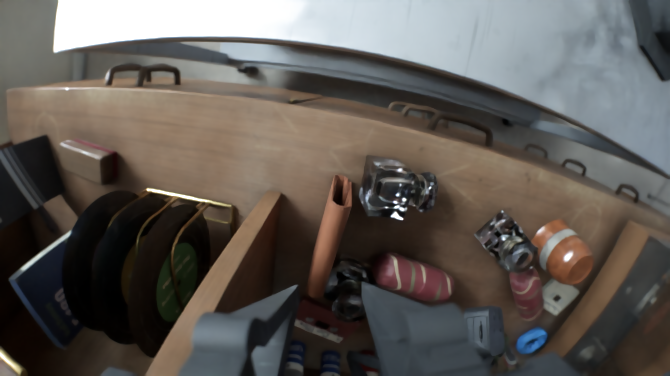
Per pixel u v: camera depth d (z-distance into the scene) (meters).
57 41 0.184
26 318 0.280
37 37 0.492
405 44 0.217
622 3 0.169
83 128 0.262
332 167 0.293
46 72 0.612
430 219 0.320
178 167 0.290
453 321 0.079
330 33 0.213
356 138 0.280
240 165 0.291
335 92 0.938
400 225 0.323
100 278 0.172
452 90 0.730
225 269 0.168
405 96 0.943
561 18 0.193
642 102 0.220
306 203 0.310
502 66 0.221
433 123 0.392
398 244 0.334
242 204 0.311
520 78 0.225
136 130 0.269
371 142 0.282
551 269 0.294
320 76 0.913
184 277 0.263
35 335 0.267
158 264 0.208
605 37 0.193
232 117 0.269
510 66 0.220
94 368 0.290
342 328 0.386
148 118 0.264
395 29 0.211
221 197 0.307
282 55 0.690
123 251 0.206
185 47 0.471
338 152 0.286
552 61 0.214
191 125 0.270
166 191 0.303
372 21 0.208
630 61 0.200
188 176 0.295
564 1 0.184
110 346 0.344
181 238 0.249
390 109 0.783
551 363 0.059
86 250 0.192
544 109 0.262
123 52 0.304
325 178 0.298
